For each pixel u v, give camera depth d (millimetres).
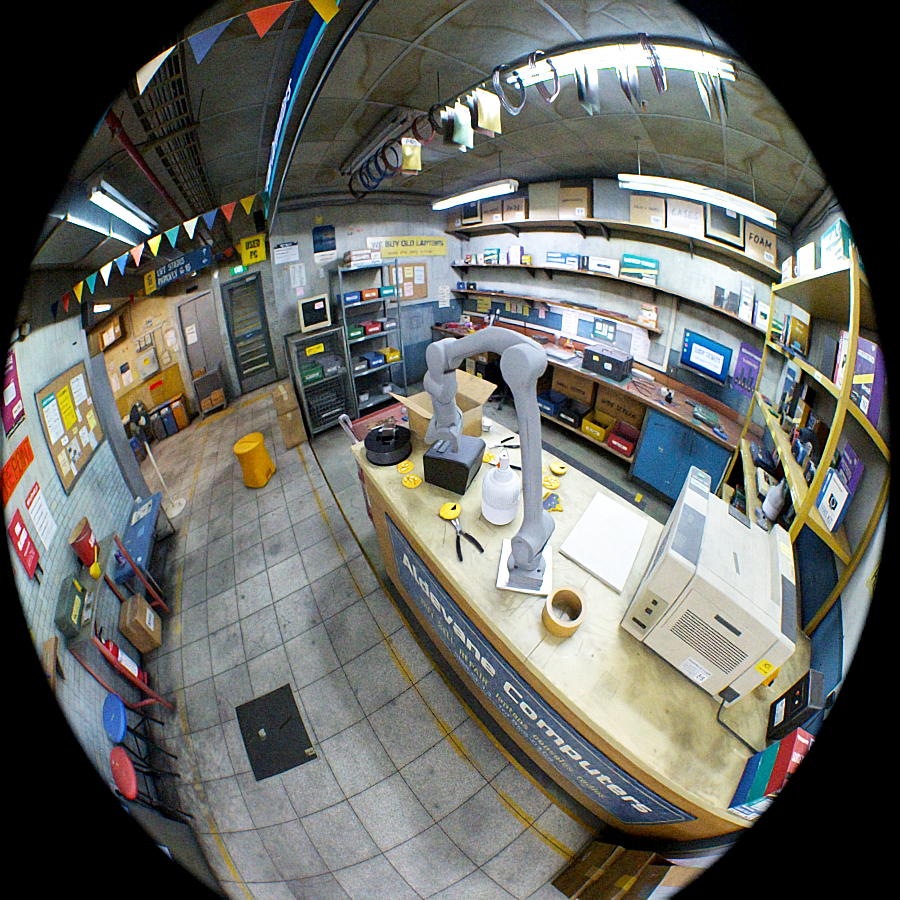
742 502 1055
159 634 993
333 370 3024
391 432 1111
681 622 357
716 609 287
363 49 485
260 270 4046
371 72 671
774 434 610
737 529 407
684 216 1262
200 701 806
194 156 544
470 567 692
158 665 830
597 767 401
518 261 2987
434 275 3855
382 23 343
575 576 638
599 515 780
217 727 733
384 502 1092
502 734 940
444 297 4115
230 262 3572
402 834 546
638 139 953
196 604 1322
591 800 472
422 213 3312
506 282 3523
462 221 3282
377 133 1309
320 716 977
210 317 3738
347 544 1913
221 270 3510
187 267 1647
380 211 2958
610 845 280
